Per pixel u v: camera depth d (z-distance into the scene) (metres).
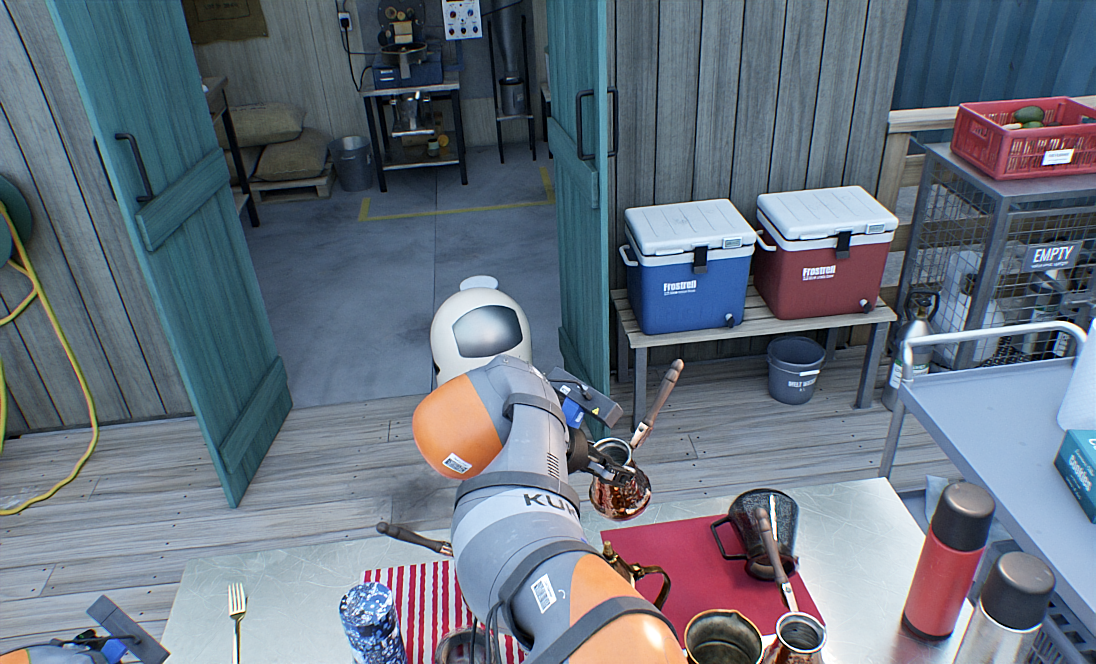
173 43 2.319
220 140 4.997
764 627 1.212
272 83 5.450
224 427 2.630
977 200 4.411
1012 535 1.365
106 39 1.998
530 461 0.815
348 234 4.630
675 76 2.653
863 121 2.813
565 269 2.877
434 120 4.902
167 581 2.469
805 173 2.899
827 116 2.788
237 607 1.302
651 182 2.851
